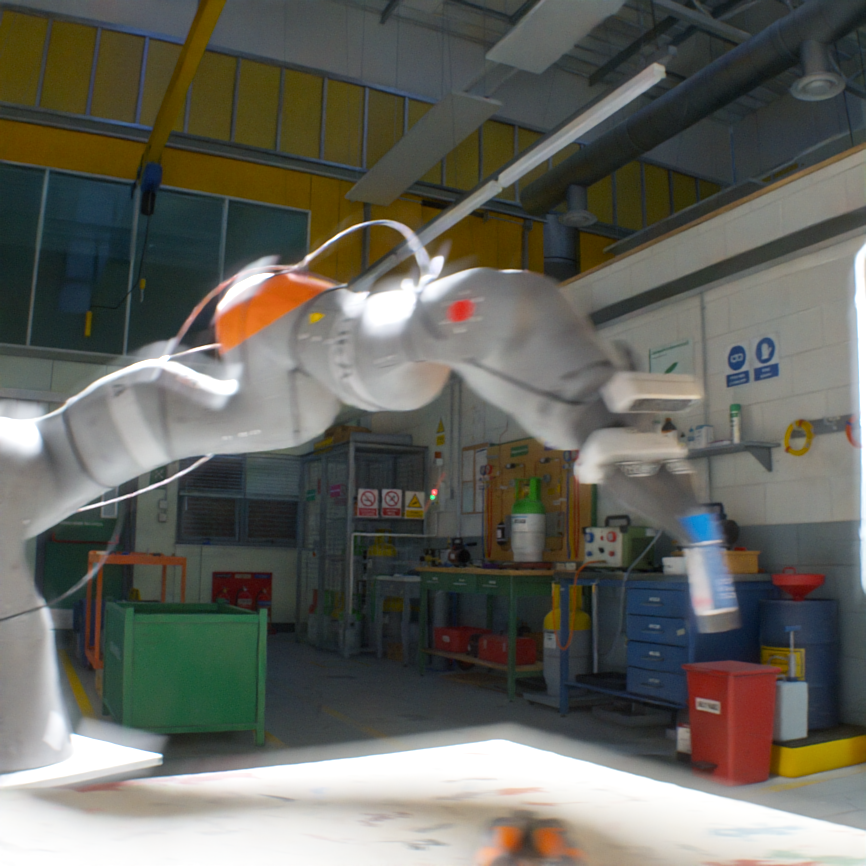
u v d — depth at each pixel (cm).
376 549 813.9
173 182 1036.9
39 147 969.4
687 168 1426.3
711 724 350.9
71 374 960.3
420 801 73.9
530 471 671.4
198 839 61.5
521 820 64.4
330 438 862.0
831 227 423.4
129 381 108.1
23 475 105.9
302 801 72.9
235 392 111.5
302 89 1129.9
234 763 374.8
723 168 1466.3
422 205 1175.6
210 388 111.9
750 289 486.6
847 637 408.7
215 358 1036.1
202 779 78.8
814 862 56.2
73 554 957.6
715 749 347.7
